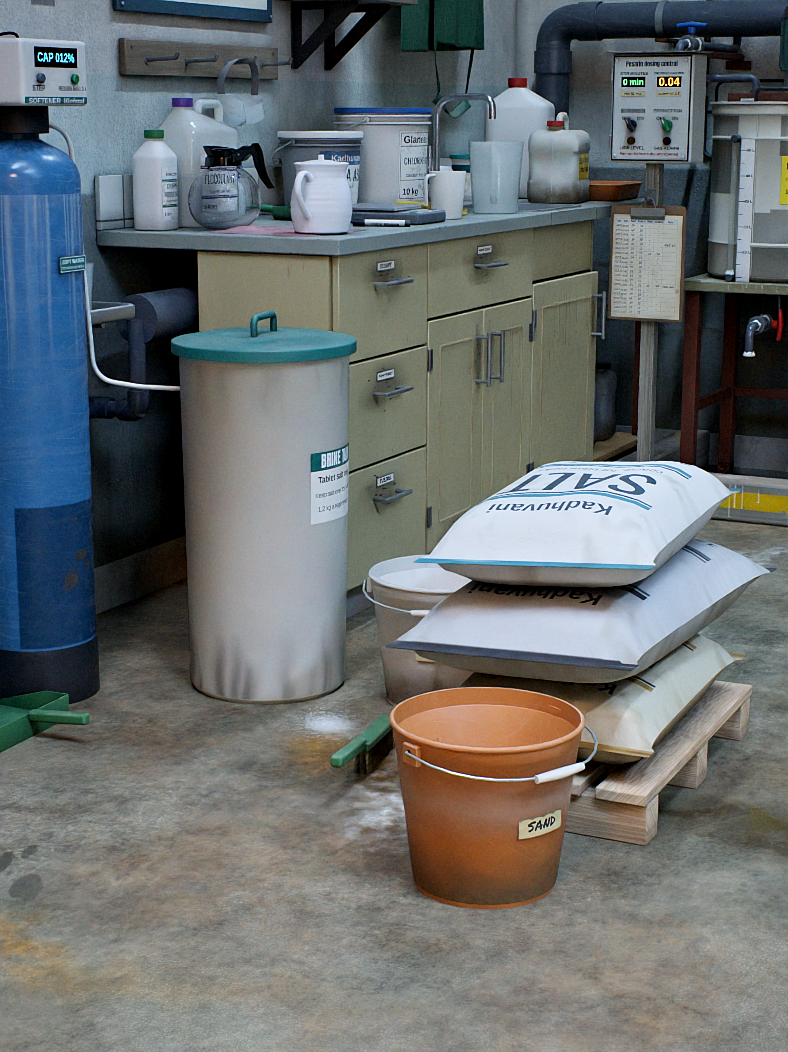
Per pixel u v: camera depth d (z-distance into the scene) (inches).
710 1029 92.61
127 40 162.59
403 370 166.09
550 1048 90.70
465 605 119.67
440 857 106.32
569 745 105.37
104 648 157.74
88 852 114.46
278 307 156.04
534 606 117.48
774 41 225.16
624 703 118.15
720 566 128.97
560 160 208.16
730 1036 91.92
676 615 120.63
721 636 161.76
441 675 139.21
